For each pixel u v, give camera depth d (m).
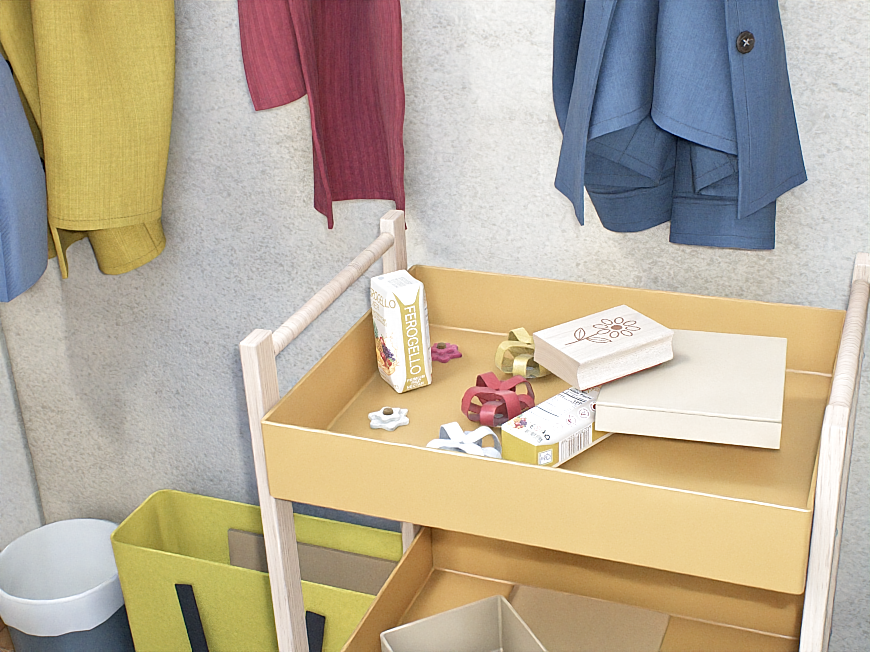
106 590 1.586
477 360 1.156
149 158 1.354
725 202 1.129
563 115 1.190
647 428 0.926
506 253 1.333
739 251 1.236
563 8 1.098
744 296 1.254
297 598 1.051
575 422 0.974
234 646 1.520
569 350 0.941
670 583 1.256
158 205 1.392
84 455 1.709
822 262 1.209
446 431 0.979
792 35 1.129
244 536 1.589
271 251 1.445
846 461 1.088
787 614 1.221
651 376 0.960
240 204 1.433
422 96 1.290
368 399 1.099
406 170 1.334
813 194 1.184
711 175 1.110
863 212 1.174
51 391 1.679
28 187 1.047
